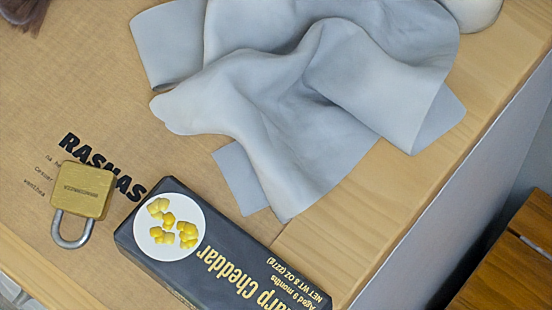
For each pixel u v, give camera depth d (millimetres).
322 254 837
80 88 889
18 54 902
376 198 852
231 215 846
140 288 828
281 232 844
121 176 861
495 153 1038
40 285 835
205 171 860
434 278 1262
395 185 855
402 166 861
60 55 900
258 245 802
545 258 1301
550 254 1303
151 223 810
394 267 932
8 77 895
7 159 869
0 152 871
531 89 978
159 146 869
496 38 898
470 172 972
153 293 826
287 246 840
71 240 843
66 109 883
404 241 890
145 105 882
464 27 892
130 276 831
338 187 856
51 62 898
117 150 869
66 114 881
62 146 871
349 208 850
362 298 886
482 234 1434
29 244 843
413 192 853
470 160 926
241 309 784
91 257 838
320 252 838
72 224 848
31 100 887
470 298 1286
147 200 816
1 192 859
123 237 806
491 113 875
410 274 1053
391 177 858
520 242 1309
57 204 837
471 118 874
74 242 835
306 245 840
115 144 871
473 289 1290
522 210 1323
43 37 907
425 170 859
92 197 836
